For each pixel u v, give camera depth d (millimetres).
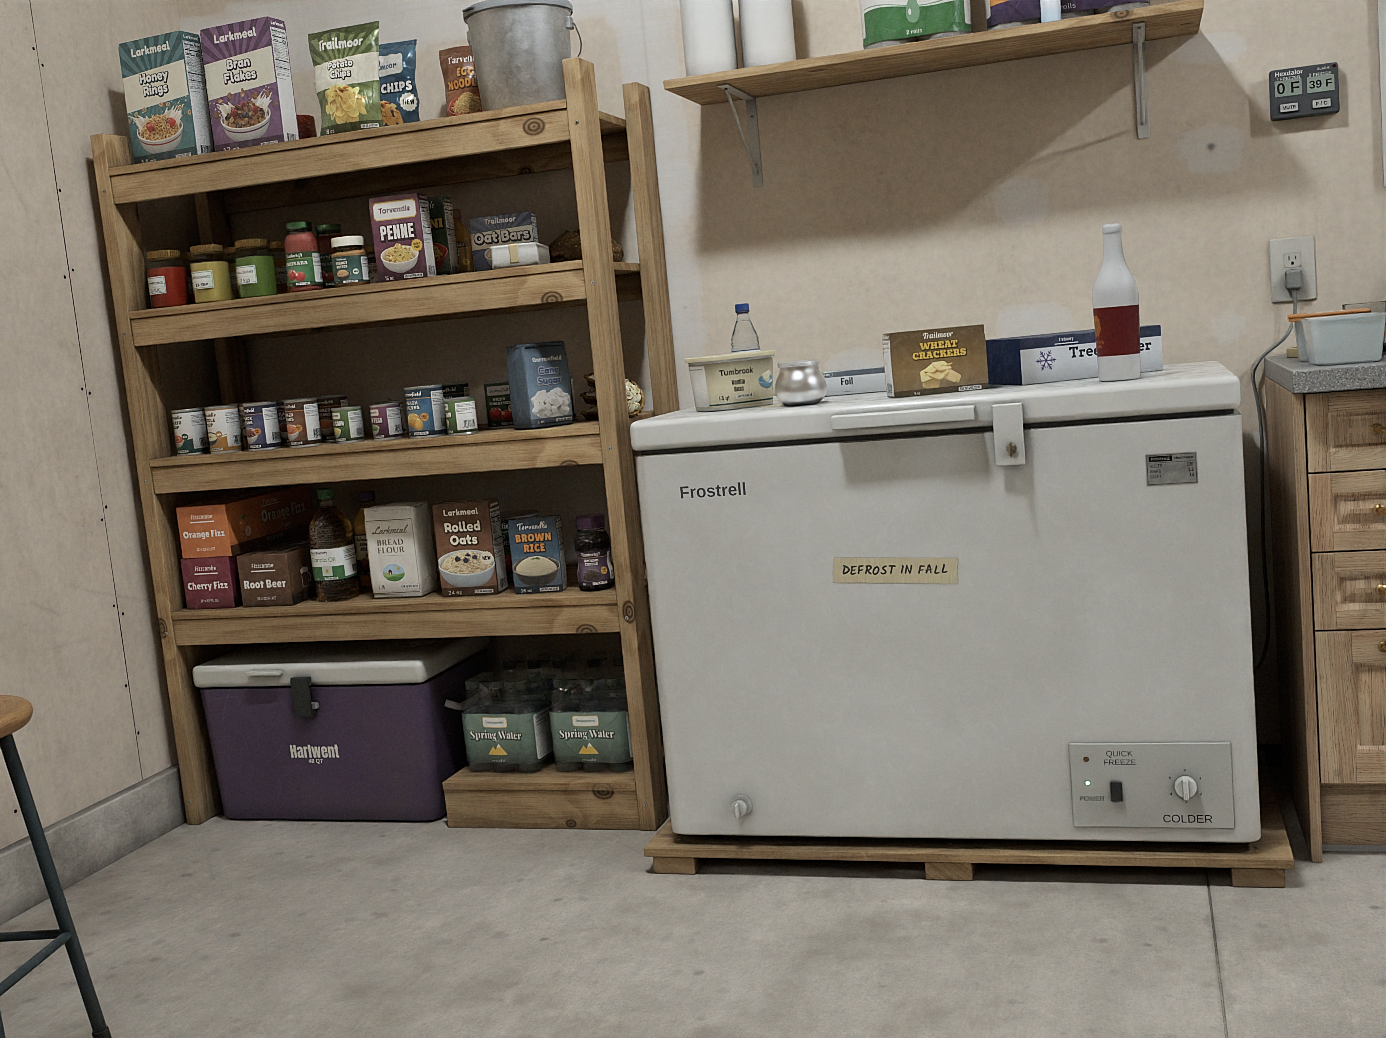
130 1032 2442
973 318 3294
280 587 3425
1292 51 3024
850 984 2367
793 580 2780
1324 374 2519
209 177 3290
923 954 2453
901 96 3269
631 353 3545
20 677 3130
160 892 3106
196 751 3556
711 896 2794
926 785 2761
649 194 3382
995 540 2655
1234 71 3062
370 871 3112
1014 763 2705
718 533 2810
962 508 2665
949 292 3301
